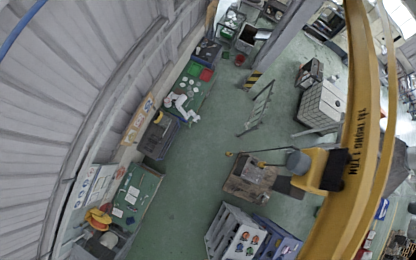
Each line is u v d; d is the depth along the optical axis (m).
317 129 3.193
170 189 3.744
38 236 1.061
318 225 0.681
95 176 1.748
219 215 3.562
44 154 1.041
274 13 4.976
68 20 0.770
